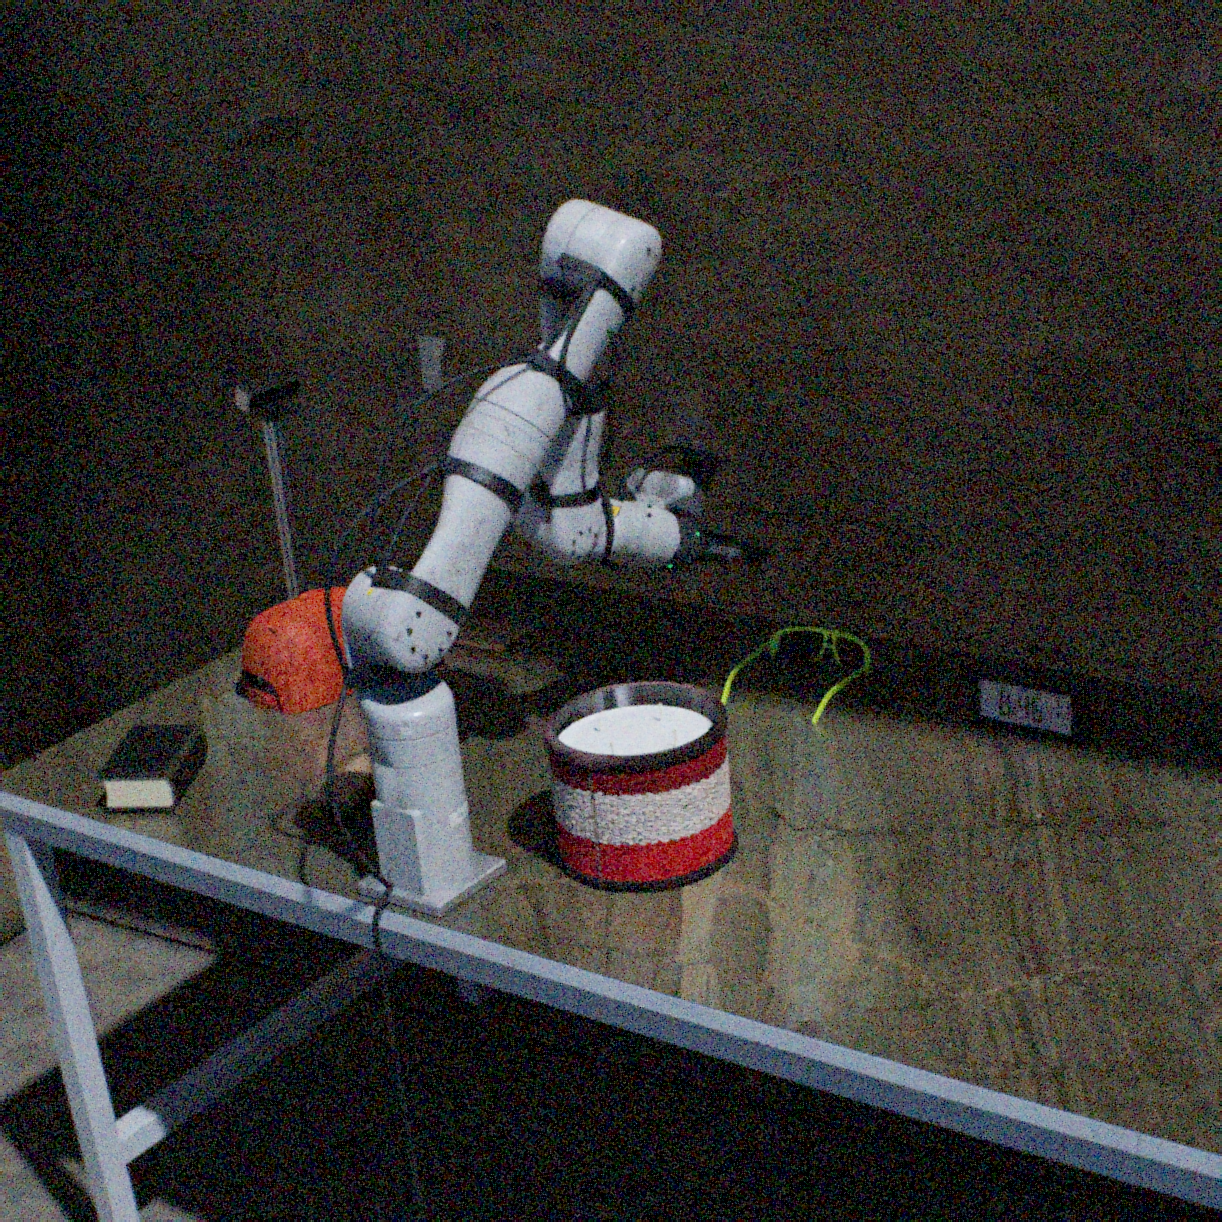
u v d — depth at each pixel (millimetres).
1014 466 2789
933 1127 3058
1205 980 1961
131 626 3847
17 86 3451
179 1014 3532
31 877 2619
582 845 2212
